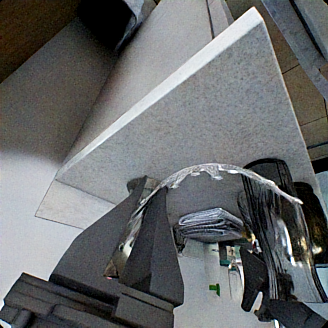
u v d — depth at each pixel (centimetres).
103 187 47.4
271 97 20.7
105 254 8.4
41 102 52.0
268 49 16.6
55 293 7.1
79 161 37.3
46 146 49.0
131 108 28.2
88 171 40.7
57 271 7.1
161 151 31.6
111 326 6.7
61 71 60.8
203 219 53.5
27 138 46.1
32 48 48.8
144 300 7.8
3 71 40.6
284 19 71.0
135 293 7.8
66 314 6.3
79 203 49.2
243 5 79.6
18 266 36.9
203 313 75.1
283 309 31.1
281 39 88.9
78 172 41.6
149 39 47.6
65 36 67.3
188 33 26.5
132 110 27.4
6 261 35.8
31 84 51.5
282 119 23.2
